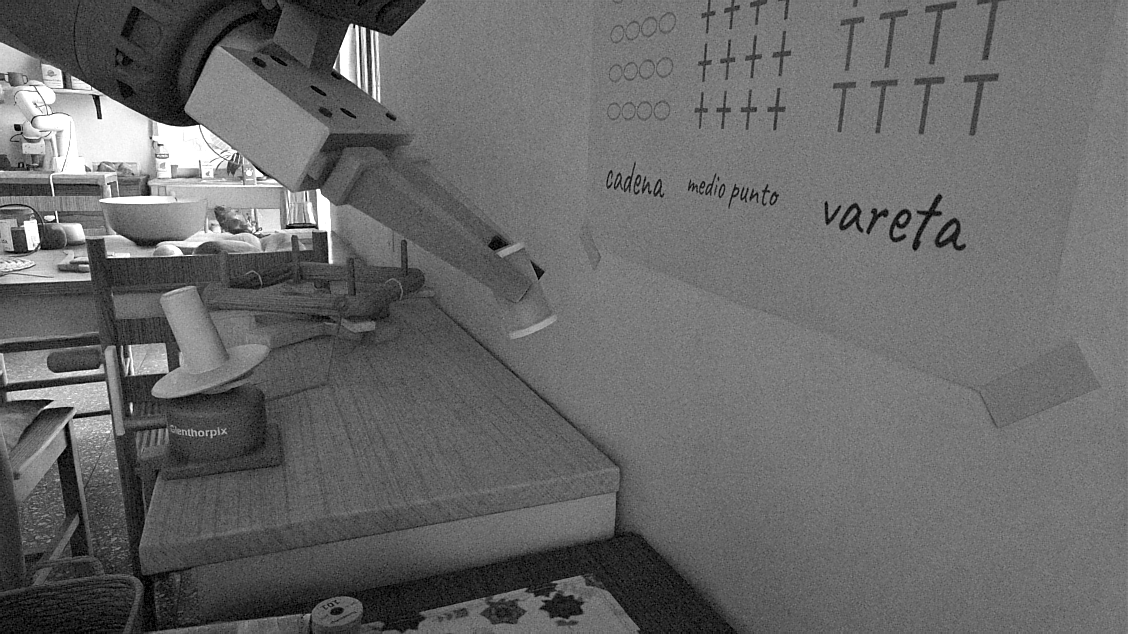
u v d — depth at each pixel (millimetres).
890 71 331
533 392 760
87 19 319
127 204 1912
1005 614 300
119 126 4246
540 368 785
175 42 326
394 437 635
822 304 384
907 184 328
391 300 934
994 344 294
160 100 344
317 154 316
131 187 3975
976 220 298
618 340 609
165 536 468
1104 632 265
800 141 389
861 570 373
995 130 287
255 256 1340
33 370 3294
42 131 3774
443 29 1046
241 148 320
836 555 389
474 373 817
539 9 712
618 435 622
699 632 451
